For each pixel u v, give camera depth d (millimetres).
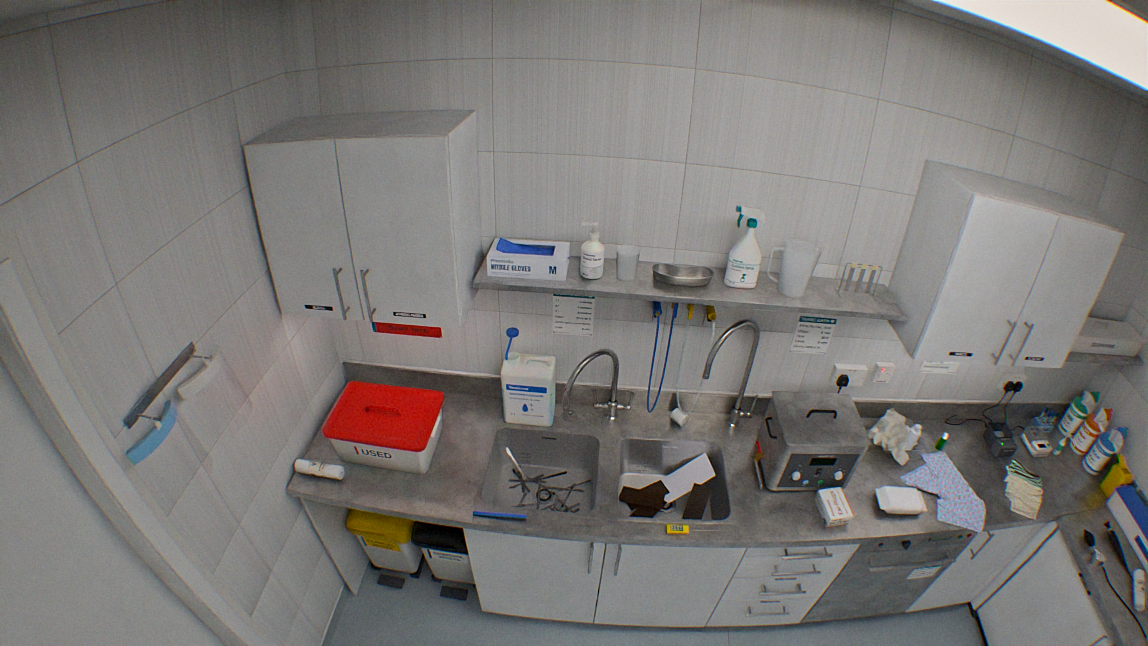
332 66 1502
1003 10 540
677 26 1375
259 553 1532
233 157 1332
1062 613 1376
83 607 843
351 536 2223
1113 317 1683
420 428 1802
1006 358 1508
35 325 691
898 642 1987
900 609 2011
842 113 1451
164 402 1117
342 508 2141
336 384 2163
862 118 1449
